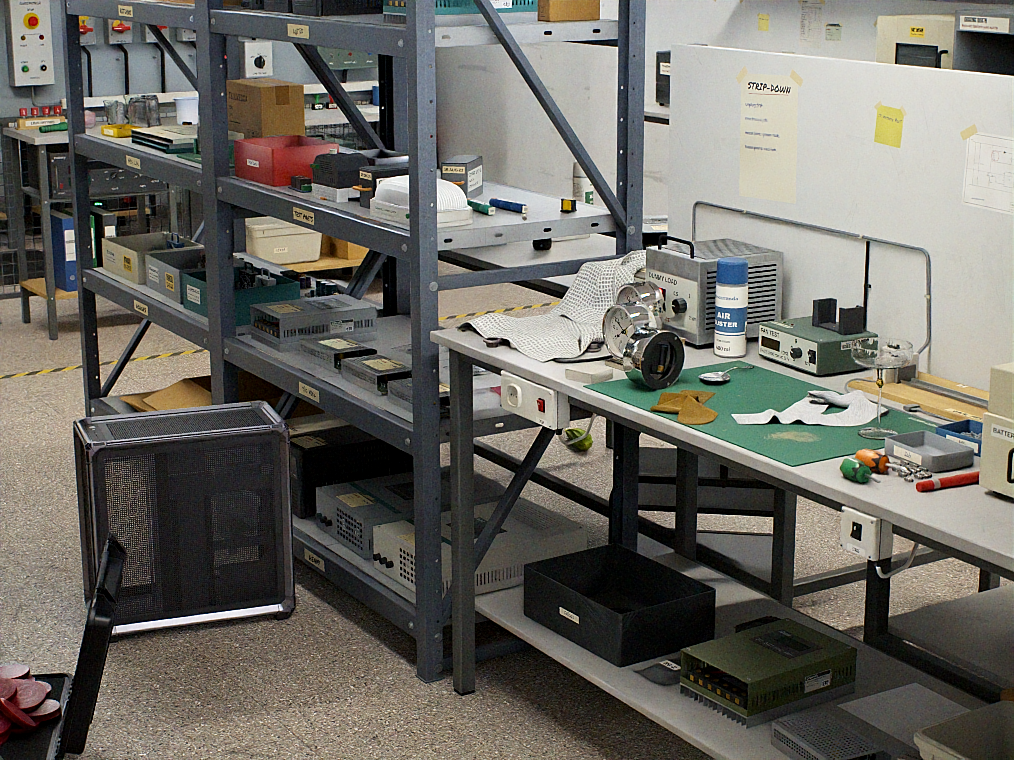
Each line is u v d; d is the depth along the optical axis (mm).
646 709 3547
